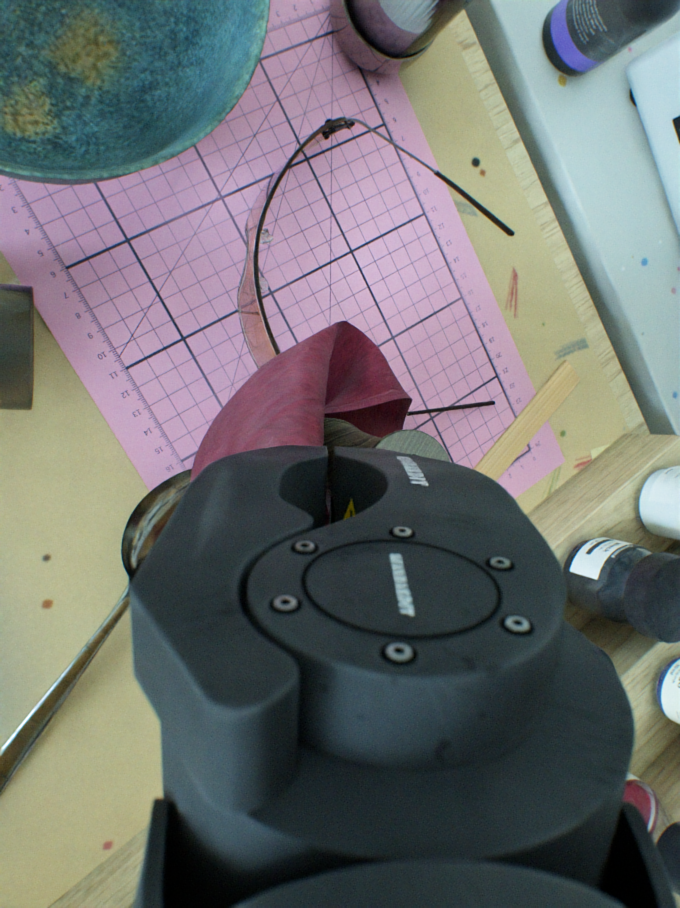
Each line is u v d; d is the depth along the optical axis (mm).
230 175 326
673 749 342
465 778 77
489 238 391
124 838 326
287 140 337
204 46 271
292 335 343
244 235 331
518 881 61
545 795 75
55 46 280
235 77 239
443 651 78
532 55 396
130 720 324
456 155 379
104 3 279
